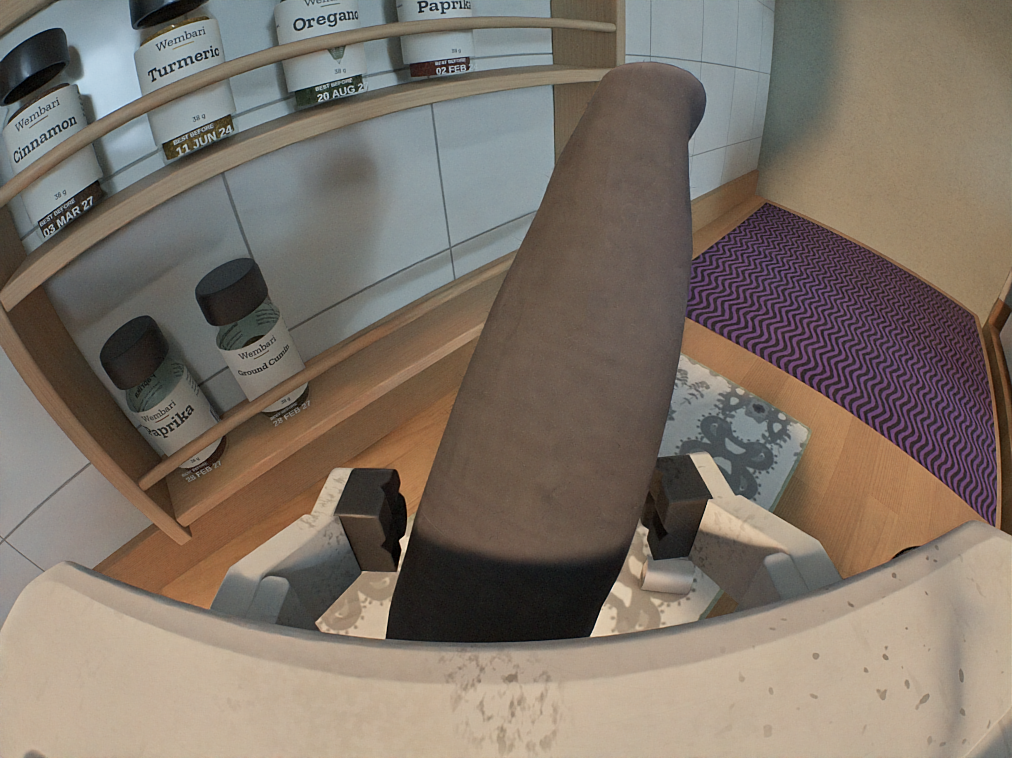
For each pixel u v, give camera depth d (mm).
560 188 70
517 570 72
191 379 207
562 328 67
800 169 708
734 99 561
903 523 260
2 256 89
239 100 174
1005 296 411
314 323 289
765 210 743
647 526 92
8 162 85
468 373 83
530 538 71
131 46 109
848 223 682
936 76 336
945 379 375
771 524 66
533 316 70
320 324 293
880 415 351
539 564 71
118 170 143
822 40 490
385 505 82
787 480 316
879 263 597
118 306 178
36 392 111
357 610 267
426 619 81
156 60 102
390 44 213
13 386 133
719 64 477
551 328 68
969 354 405
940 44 283
